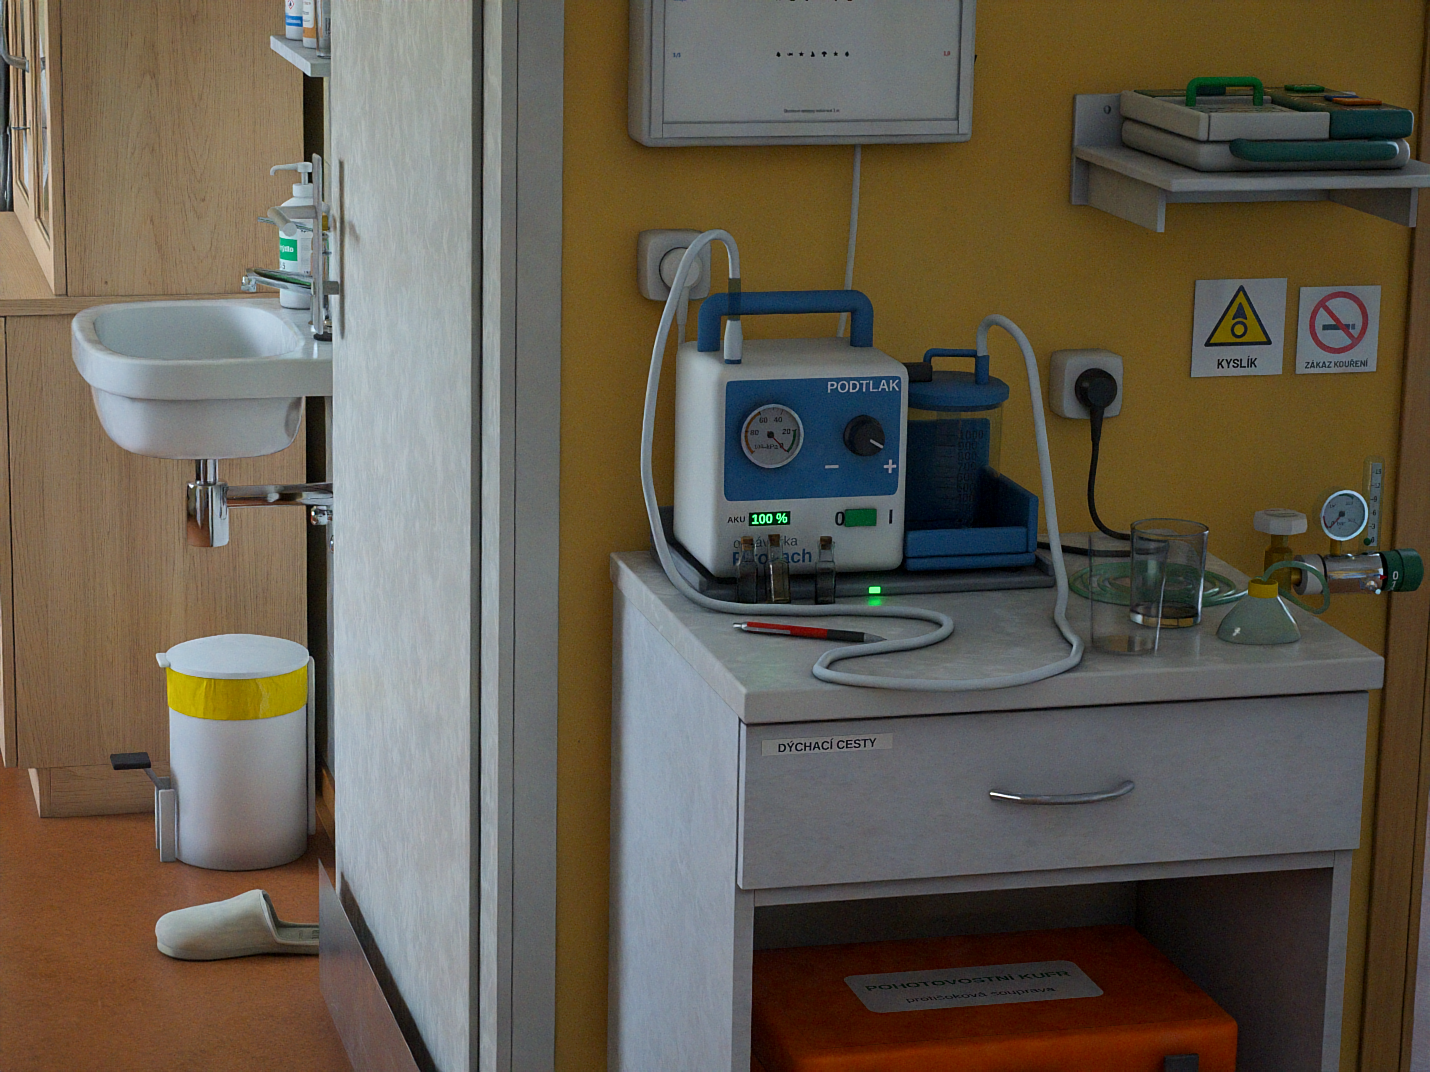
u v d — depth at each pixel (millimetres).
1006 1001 3329
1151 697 3091
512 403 3439
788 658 3099
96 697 5373
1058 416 3599
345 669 4496
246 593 5395
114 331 5024
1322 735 3161
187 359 4649
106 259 5227
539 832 3546
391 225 4017
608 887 3591
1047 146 3530
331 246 4871
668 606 3269
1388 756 3769
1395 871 3803
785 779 3040
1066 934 3514
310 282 4882
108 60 5163
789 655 3109
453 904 3802
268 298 5129
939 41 3404
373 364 4181
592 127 3409
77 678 5359
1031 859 3116
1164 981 3389
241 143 5239
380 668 4221
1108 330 3592
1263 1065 3389
